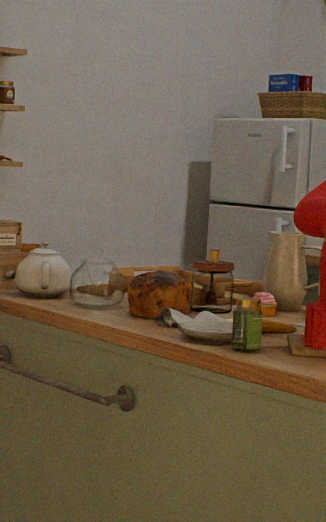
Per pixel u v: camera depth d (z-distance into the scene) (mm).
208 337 2179
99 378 2389
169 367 2184
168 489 2204
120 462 2333
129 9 4811
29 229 4619
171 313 2376
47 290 2731
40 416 2586
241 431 2028
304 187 4441
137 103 4890
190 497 2149
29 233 4621
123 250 4929
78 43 4670
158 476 2230
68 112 4676
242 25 5215
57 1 4586
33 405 2610
